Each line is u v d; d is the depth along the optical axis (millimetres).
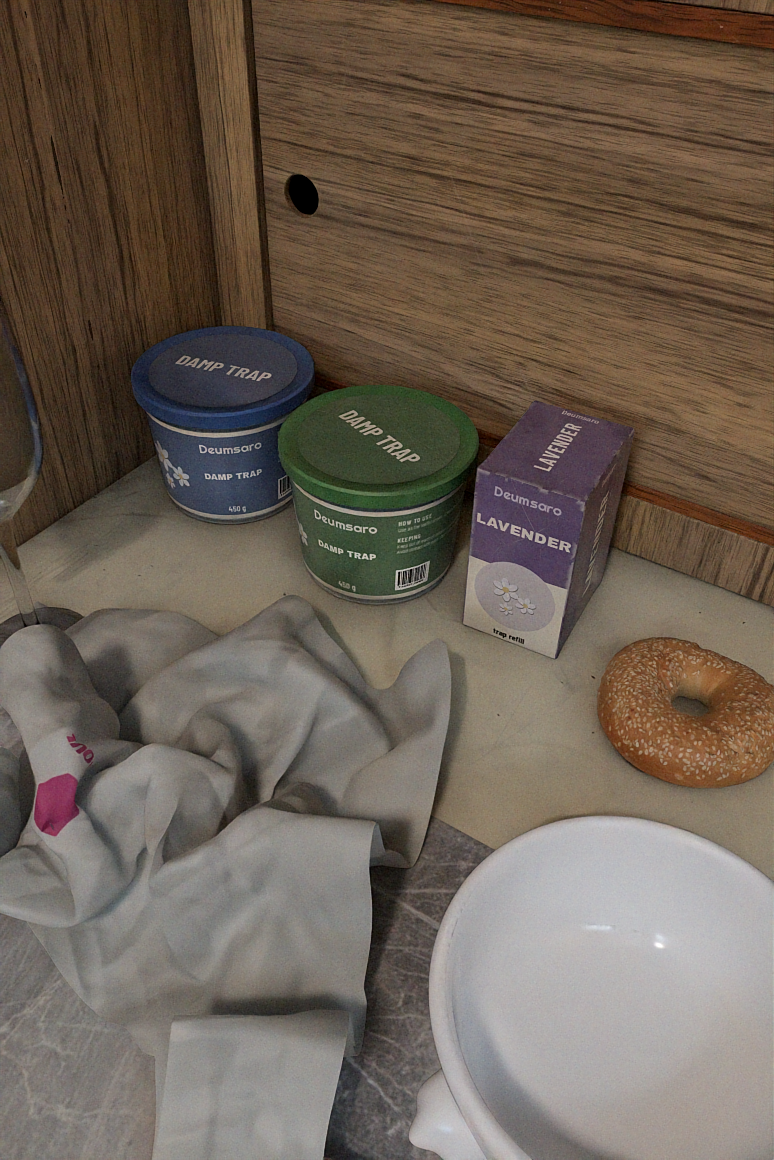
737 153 423
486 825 429
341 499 479
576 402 541
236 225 600
